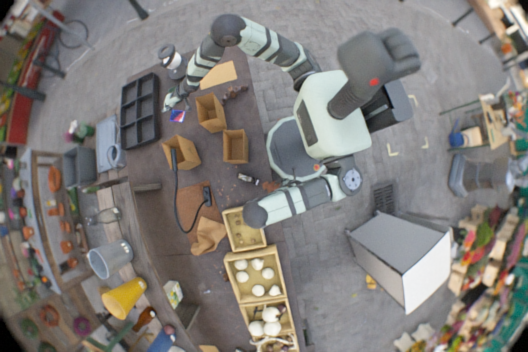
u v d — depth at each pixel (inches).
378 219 52.96
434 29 62.01
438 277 24.83
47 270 25.25
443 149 60.09
